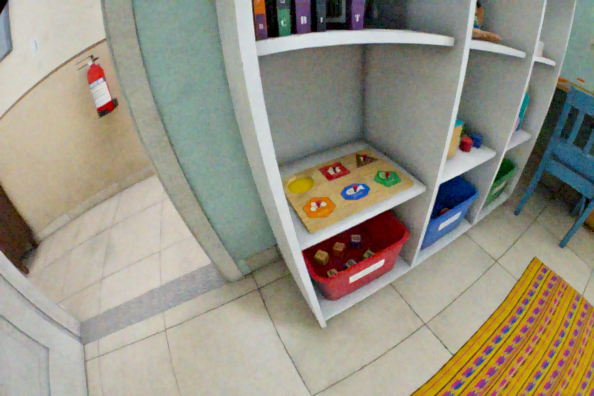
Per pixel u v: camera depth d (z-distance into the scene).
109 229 0.864
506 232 0.953
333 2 0.256
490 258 0.855
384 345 0.628
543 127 1.387
